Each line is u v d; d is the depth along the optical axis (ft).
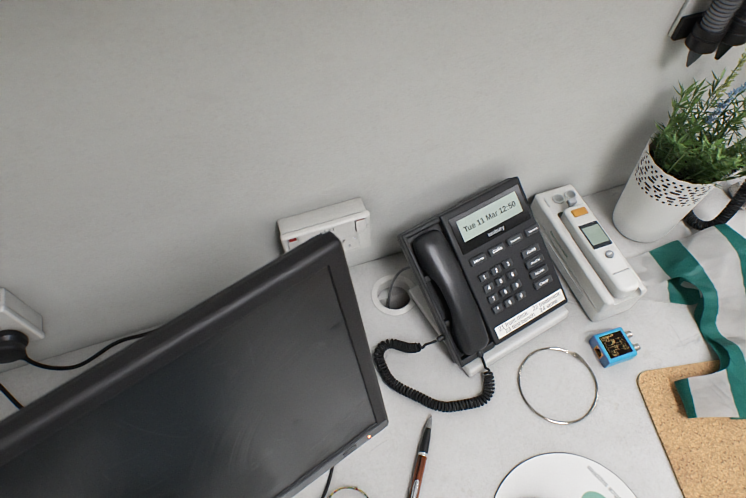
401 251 2.751
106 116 1.514
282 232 2.141
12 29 1.239
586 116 2.298
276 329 1.256
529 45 1.834
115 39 1.339
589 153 2.562
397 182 2.240
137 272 2.160
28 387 2.394
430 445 2.240
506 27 1.733
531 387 2.363
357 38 1.577
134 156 1.665
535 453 2.218
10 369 2.447
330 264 1.217
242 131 1.727
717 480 2.143
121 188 1.757
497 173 2.439
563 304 2.477
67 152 1.571
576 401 2.328
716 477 2.149
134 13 1.302
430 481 2.167
